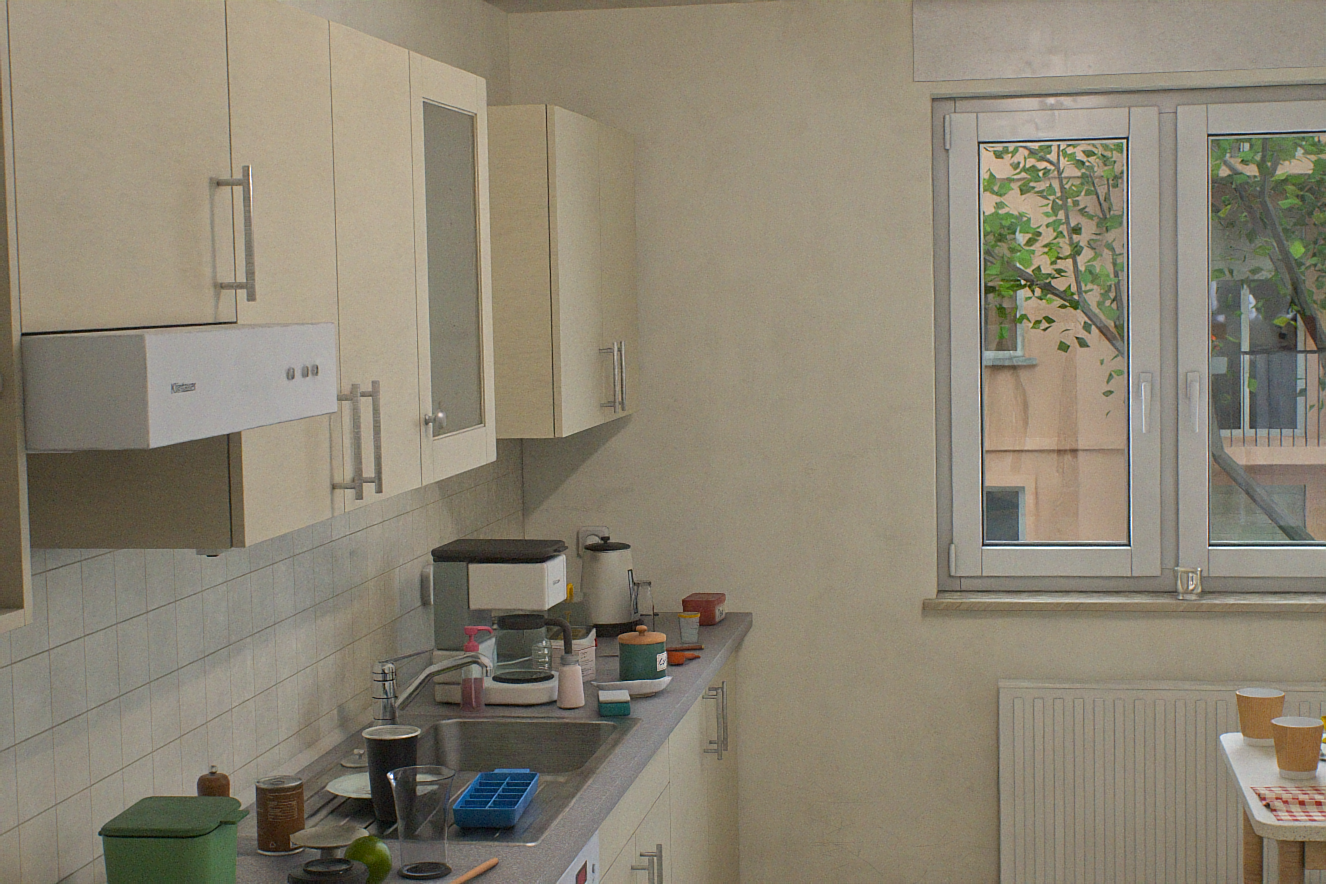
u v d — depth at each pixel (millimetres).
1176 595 5344
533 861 3136
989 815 5402
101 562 2999
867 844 5463
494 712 4247
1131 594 5377
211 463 2652
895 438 5371
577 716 4170
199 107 2516
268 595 3663
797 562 5440
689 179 5415
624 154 5235
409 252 3379
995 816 5399
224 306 2590
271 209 2756
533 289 4486
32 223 2087
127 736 3081
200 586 3360
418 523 4579
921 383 5349
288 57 2825
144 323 2352
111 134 2271
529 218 4476
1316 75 5125
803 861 5496
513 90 5478
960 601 5330
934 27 5269
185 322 2468
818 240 5368
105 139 2256
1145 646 5300
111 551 3032
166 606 3225
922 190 5313
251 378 2322
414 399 3399
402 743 3379
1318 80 5162
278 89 2786
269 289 2746
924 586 5387
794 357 5401
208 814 2805
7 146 2037
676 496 5483
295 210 2847
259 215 2712
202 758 3362
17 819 2741
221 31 2588
